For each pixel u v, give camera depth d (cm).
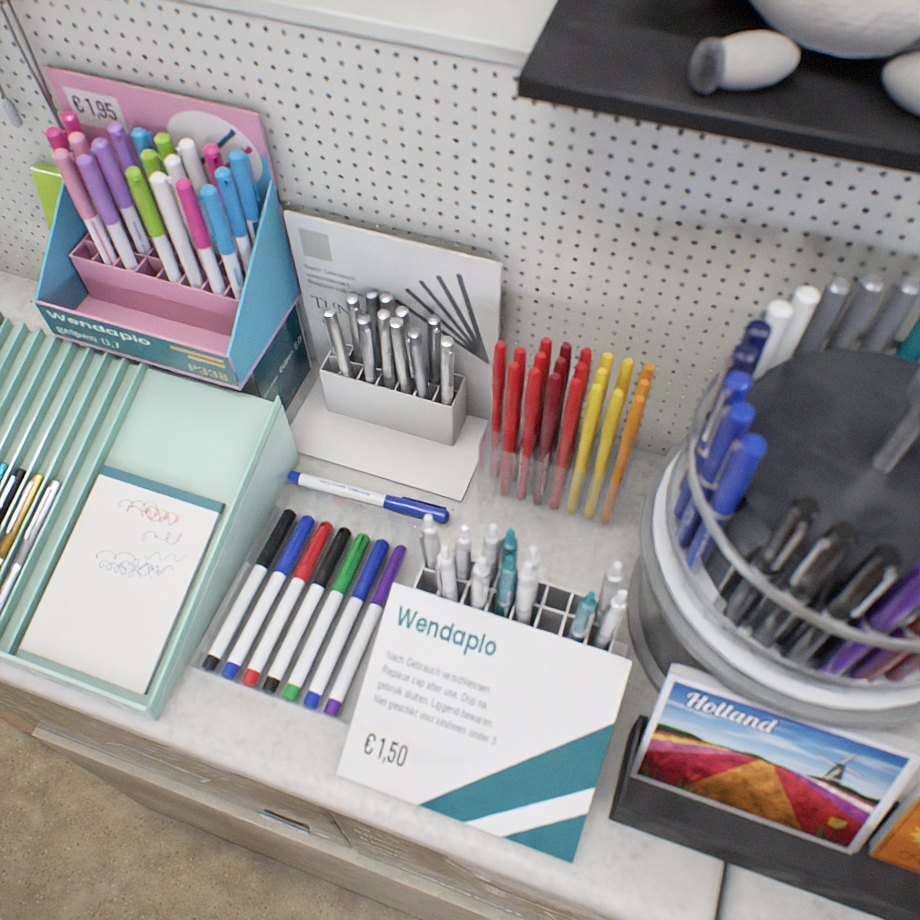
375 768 57.8
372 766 57.9
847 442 46.8
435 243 61.8
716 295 56.7
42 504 64.5
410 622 58.0
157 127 60.5
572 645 55.9
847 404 48.2
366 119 55.7
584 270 58.9
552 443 64.8
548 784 55.6
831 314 47.8
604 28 45.9
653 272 57.0
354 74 52.4
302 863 133.4
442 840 56.5
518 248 59.4
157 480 65.4
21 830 152.8
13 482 65.6
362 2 49.8
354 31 49.7
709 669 50.6
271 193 61.1
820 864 55.0
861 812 53.0
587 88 43.0
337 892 146.9
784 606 42.7
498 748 56.4
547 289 61.6
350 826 86.1
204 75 56.5
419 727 57.4
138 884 147.8
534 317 64.5
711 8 46.9
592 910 55.2
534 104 49.9
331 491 70.4
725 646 49.8
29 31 58.7
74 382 67.8
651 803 57.1
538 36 45.6
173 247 67.4
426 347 69.4
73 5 55.5
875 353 50.3
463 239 60.5
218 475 65.0
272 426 65.7
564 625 58.5
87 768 127.2
